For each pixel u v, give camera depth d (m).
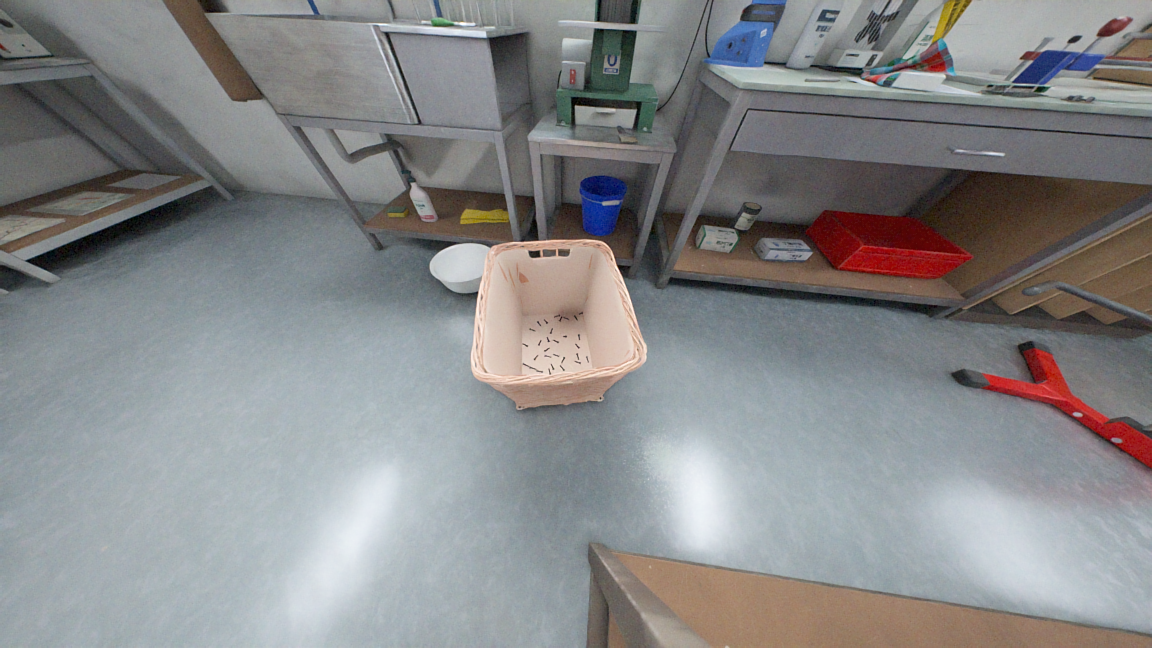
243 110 1.413
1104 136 0.683
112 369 0.933
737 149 0.804
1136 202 0.806
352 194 1.751
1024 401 0.986
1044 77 0.690
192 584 0.601
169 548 0.638
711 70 0.911
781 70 0.878
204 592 0.594
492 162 1.473
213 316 1.104
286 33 0.764
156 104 1.442
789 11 0.929
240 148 1.587
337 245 1.458
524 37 1.029
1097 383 1.051
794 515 0.729
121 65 1.313
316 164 1.084
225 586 0.601
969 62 0.973
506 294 0.930
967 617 0.517
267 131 1.486
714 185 1.428
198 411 0.851
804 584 0.539
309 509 0.697
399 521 0.688
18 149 1.341
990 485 0.796
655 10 0.964
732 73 0.779
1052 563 0.682
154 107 1.456
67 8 1.162
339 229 1.562
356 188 1.711
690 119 1.170
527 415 0.882
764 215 1.527
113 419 0.825
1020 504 0.767
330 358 0.995
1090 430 0.922
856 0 0.894
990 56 0.956
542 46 1.076
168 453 0.770
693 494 0.752
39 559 0.618
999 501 0.770
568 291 1.065
